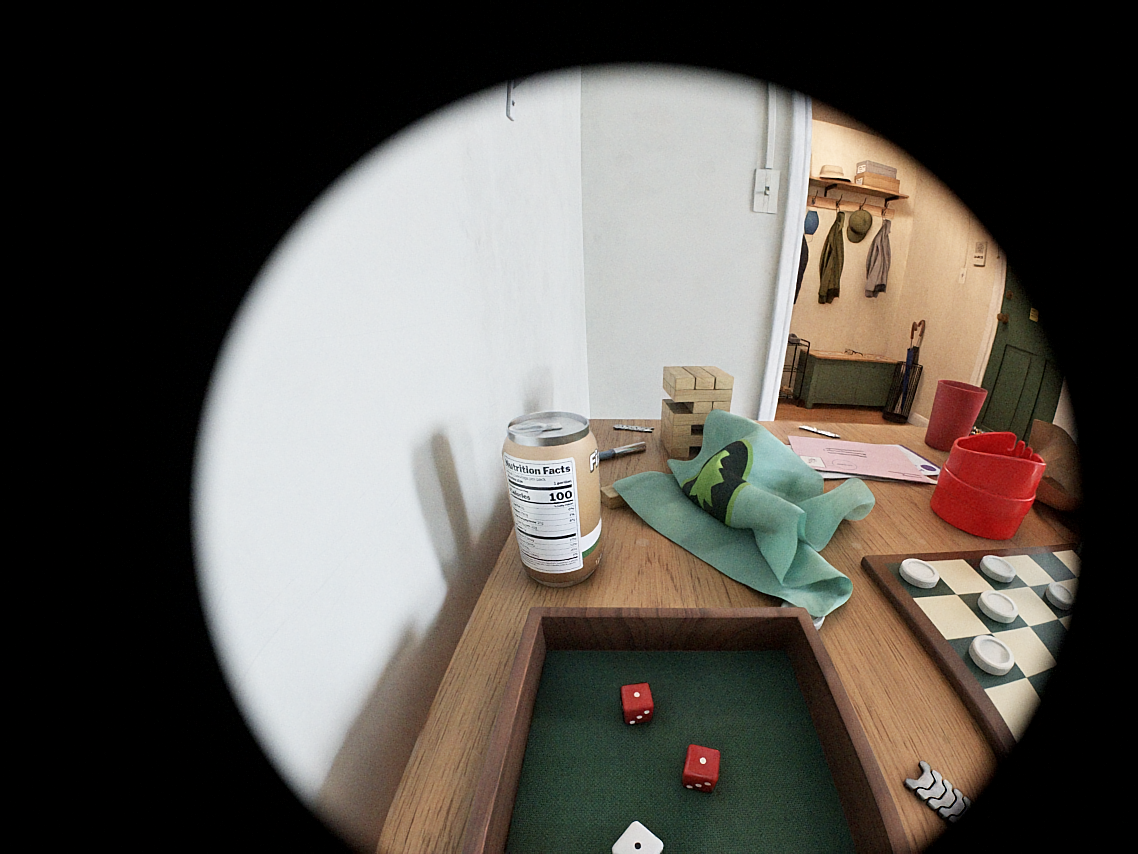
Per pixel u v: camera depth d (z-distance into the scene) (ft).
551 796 0.550
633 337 3.859
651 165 3.086
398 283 0.723
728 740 0.632
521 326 1.615
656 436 1.927
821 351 10.918
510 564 1.050
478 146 1.013
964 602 0.880
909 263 9.749
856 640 0.830
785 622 0.759
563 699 0.697
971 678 0.691
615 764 0.597
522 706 0.612
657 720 0.665
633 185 3.171
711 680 0.736
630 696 0.648
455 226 0.945
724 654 0.789
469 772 0.584
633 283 3.603
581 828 0.513
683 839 0.501
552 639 0.779
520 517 0.870
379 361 0.686
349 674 0.603
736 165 3.076
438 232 0.860
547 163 1.892
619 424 2.046
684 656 0.785
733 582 0.999
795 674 0.747
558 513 0.841
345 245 0.552
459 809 0.533
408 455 0.803
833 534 1.194
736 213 3.285
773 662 0.771
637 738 0.636
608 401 4.192
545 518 0.844
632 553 1.099
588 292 3.640
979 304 7.469
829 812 0.523
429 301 0.853
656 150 3.022
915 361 9.935
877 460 1.662
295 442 0.497
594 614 0.748
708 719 0.667
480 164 1.050
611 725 0.656
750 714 0.674
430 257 0.837
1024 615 0.826
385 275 0.677
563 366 2.629
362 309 0.622
